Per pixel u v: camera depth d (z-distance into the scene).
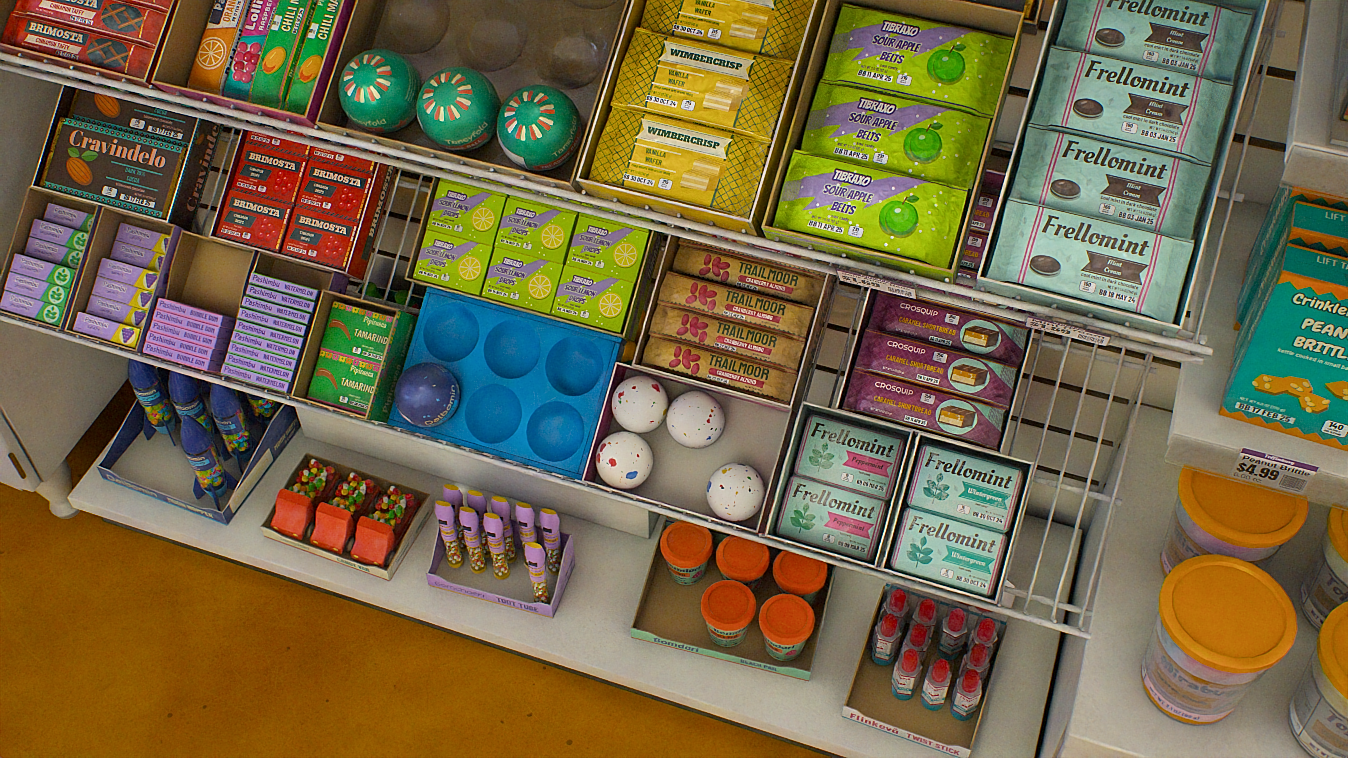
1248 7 1.063
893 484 1.357
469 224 1.473
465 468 1.803
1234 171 1.332
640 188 1.067
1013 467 1.317
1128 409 1.606
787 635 1.615
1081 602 1.600
